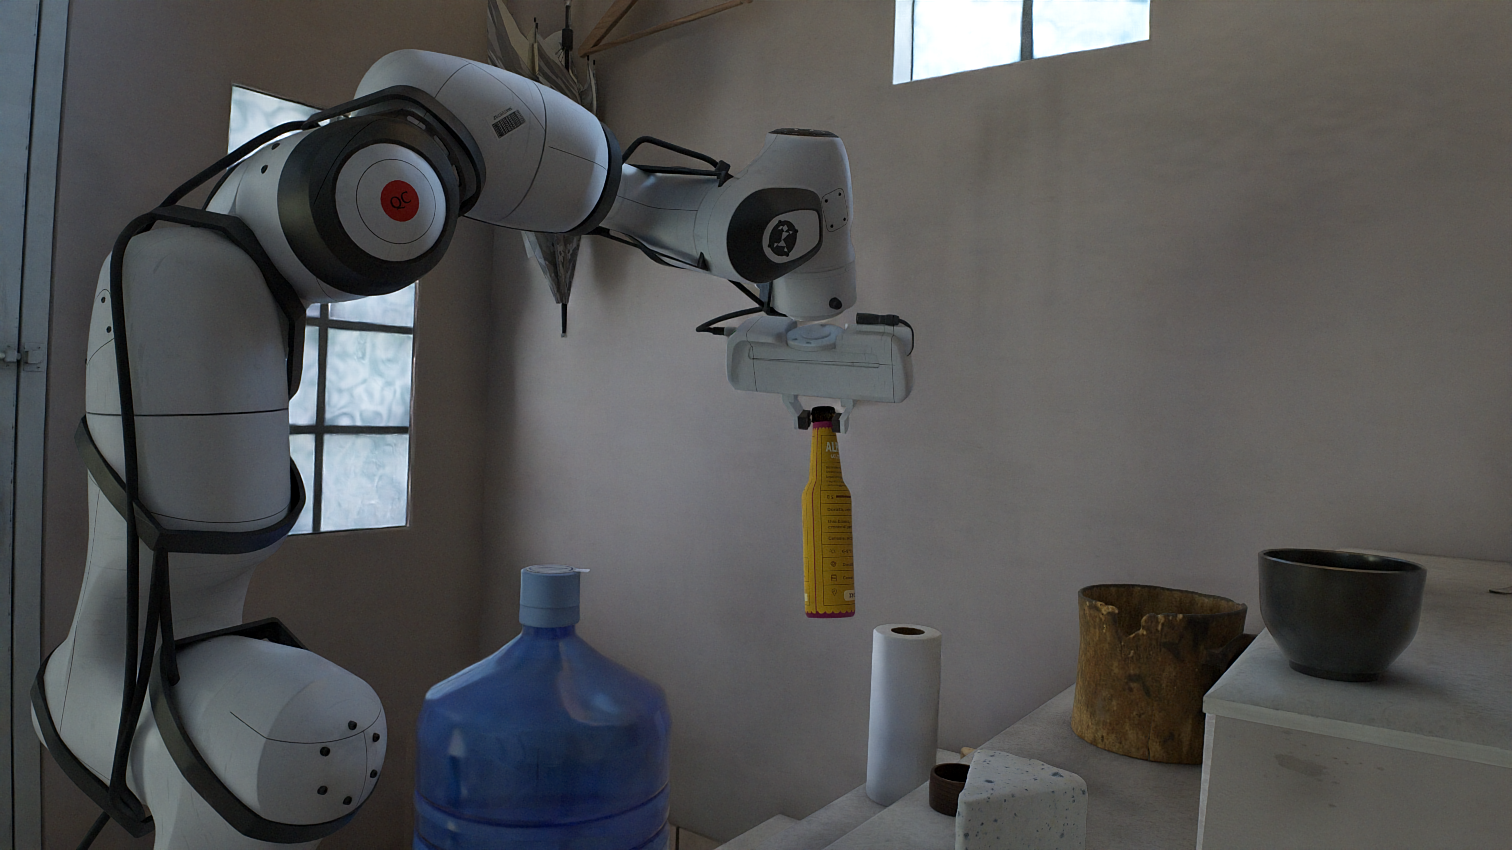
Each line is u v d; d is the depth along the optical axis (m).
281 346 0.572
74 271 1.410
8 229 1.336
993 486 1.376
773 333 0.994
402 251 0.548
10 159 1.334
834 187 0.903
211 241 0.535
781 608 1.590
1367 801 0.450
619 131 1.836
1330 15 1.127
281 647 0.557
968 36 1.476
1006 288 1.370
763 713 1.607
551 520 1.926
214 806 0.495
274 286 0.563
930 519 1.433
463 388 2.004
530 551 1.962
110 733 0.529
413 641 1.923
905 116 1.471
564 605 0.978
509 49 1.716
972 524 1.394
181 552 0.514
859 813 1.161
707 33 1.711
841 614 1.001
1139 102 1.263
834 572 1.005
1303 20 1.145
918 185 1.456
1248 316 1.179
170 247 0.519
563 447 1.910
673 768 1.723
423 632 1.942
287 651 0.551
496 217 0.694
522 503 1.980
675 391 1.737
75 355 1.416
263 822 0.494
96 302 0.521
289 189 0.524
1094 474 1.290
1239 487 1.182
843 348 0.981
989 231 1.387
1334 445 1.120
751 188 0.851
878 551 1.485
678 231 0.890
